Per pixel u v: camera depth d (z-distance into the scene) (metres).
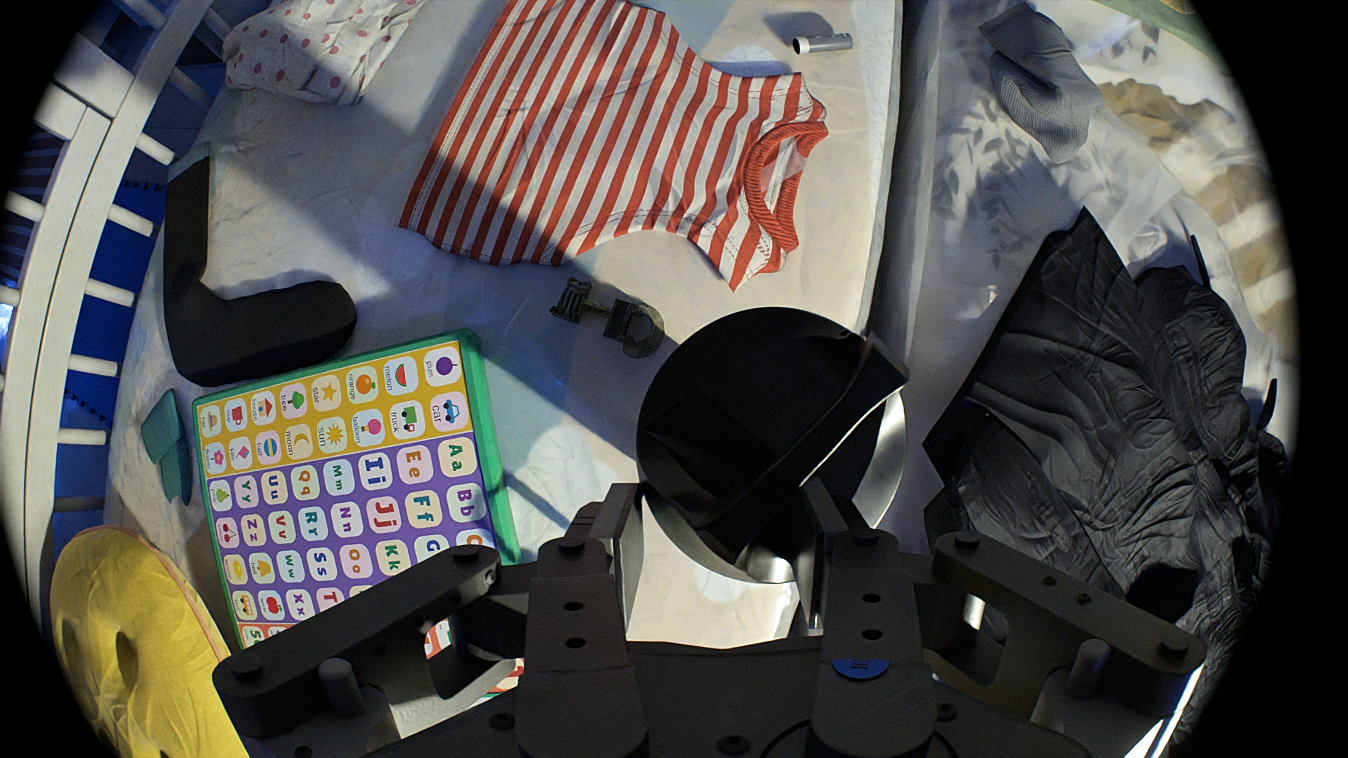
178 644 0.290
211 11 0.387
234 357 0.388
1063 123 0.351
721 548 0.114
